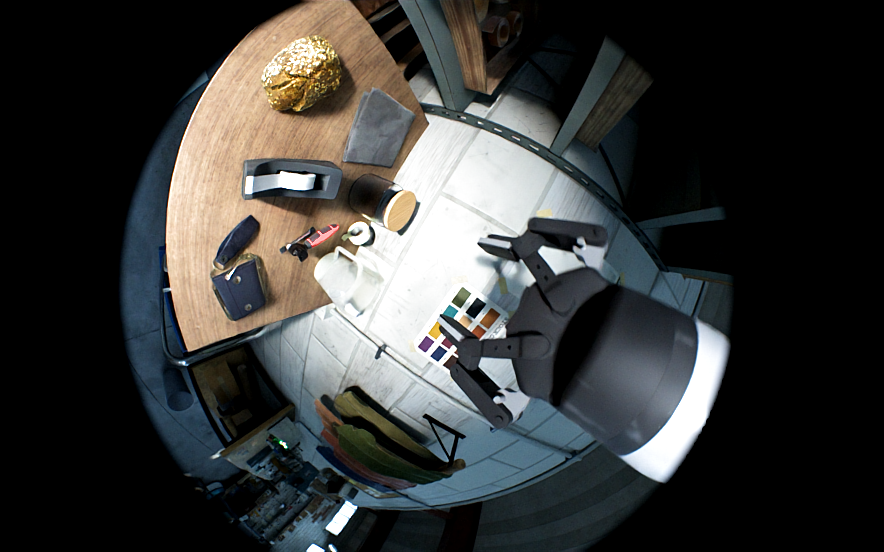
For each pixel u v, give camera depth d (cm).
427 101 36.8
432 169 40.6
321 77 10.0
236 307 20.6
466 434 49.7
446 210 41.4
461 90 26.8
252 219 18.0
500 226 38.4
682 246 14.7
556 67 20.1
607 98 8.3
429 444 55.8
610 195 26.7
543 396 7.2
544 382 7.4
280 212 22.4
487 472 50.4
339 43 7.8
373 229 48.1
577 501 34.8
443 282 44.3
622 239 28.0
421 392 51.7
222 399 61.7
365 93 18.8
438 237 43.0
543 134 30.1
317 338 63.3
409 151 40.4
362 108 20.9
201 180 7.7
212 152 7.0
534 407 41.3
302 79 8.5
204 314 14.9
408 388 53.1
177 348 38.9
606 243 7.1
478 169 37.4
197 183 7.3
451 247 42.5
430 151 39.8
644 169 19.4
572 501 37.9
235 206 14.5
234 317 20.9
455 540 54.5
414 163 41.6
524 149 32.8
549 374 7.4
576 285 7.8
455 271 43.1
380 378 55.7
